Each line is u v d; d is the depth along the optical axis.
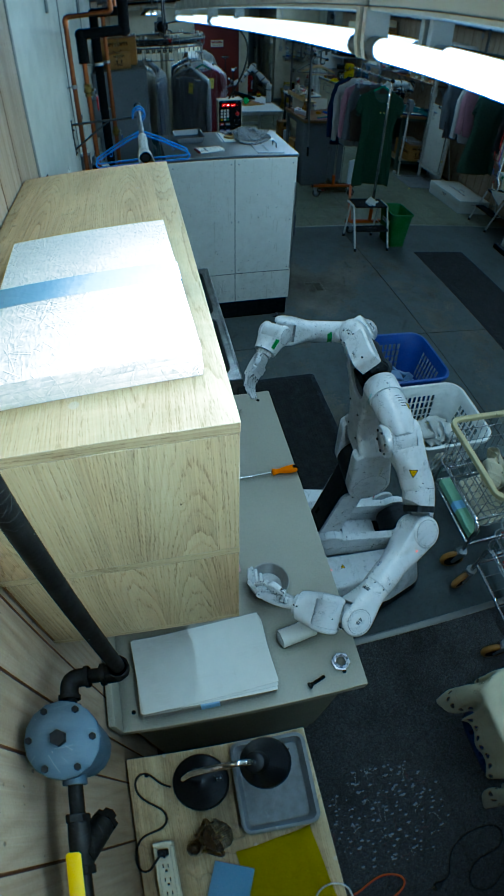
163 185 0.901
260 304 3.755
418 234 5.026
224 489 0.542
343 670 1.234
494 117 4.646
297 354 3.501
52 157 1.341
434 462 2.681
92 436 0.450
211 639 1.246
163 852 0.946
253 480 1.650
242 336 3.636
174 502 0.542
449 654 2.096
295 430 3.001
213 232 3.200
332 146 5.584
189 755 1.158
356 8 0.427
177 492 0.529
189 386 0.496
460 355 3.557
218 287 3.560
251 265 3.466
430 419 2.810
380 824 1.634
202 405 0.478
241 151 2.873
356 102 4.205
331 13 8.351
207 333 0.556
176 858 0.988
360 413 1.428
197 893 0.935
